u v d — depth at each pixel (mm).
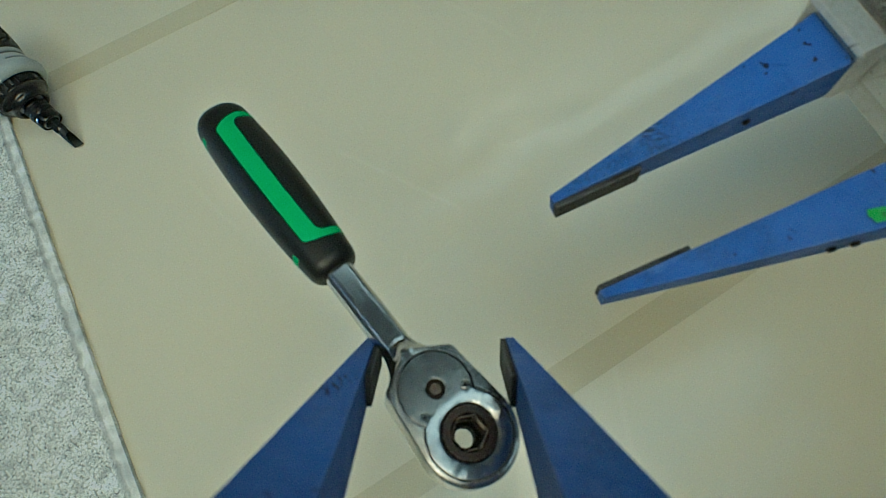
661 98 405
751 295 351
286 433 131
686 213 373
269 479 112
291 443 126
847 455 316
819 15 187
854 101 212
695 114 189
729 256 174
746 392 331
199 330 367
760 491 313
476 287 365
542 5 442
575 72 418
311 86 429
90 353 364
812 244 170
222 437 342
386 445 334
